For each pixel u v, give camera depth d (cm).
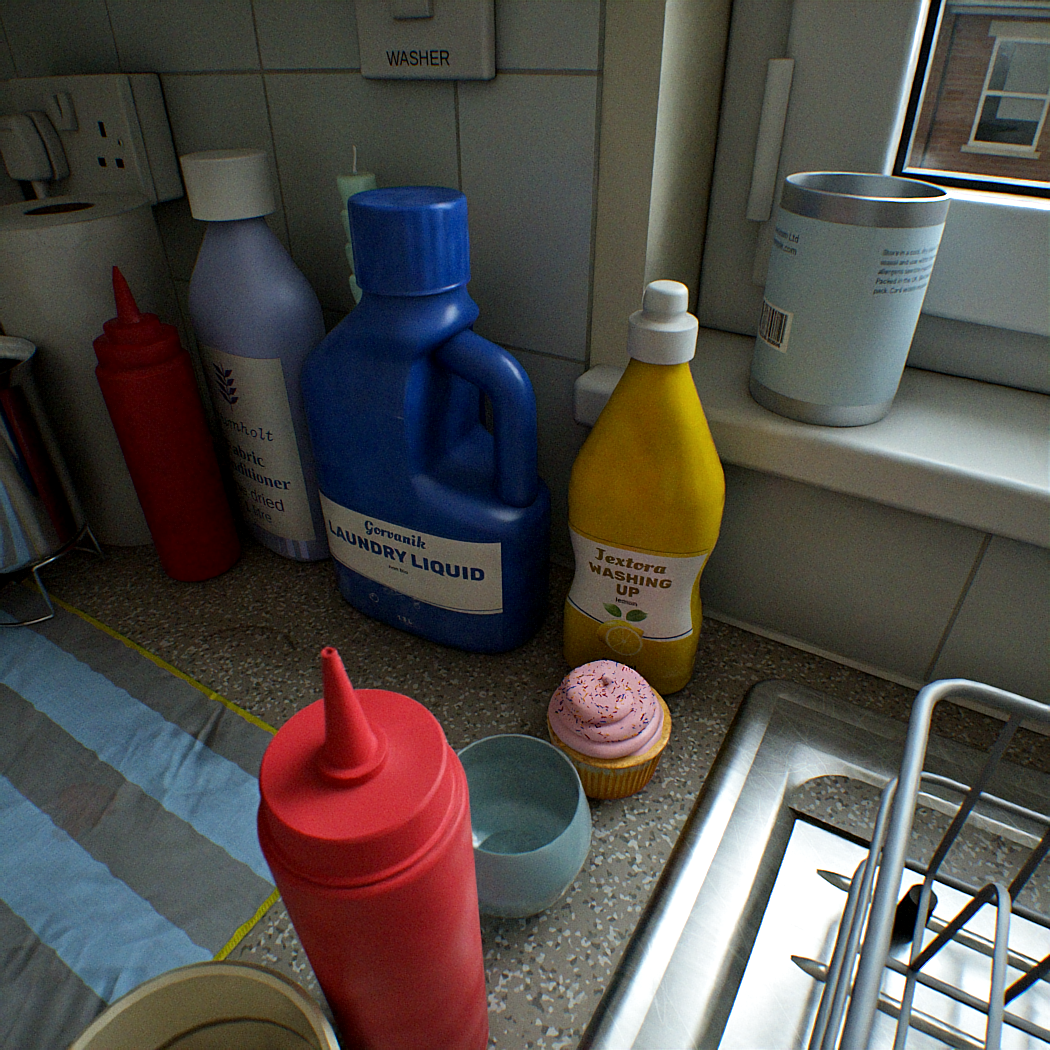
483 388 36.5
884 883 19.3
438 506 38.4
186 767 37.0
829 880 32.2
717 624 46.1
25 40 54.2
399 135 41.5
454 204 32.8
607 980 28.6
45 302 42.9
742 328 46.6
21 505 42.7
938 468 33.0
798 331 34.4
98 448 48.7
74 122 50.0
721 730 39.1
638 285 39.4
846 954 22.4
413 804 16.1
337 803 16.1
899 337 33.7
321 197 46.7
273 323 41.6
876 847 25.4
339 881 15.9
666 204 38.7
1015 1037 26.6
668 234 40.2
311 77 42.6
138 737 38.6
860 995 16.9
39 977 28.2
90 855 32.8
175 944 29.5
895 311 32.7
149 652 44.0
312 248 49.4
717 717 39.8
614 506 34.7
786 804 35.1
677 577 36.2
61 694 41.1
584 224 38.4
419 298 34.2
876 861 25.0
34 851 32.9
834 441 35.1
